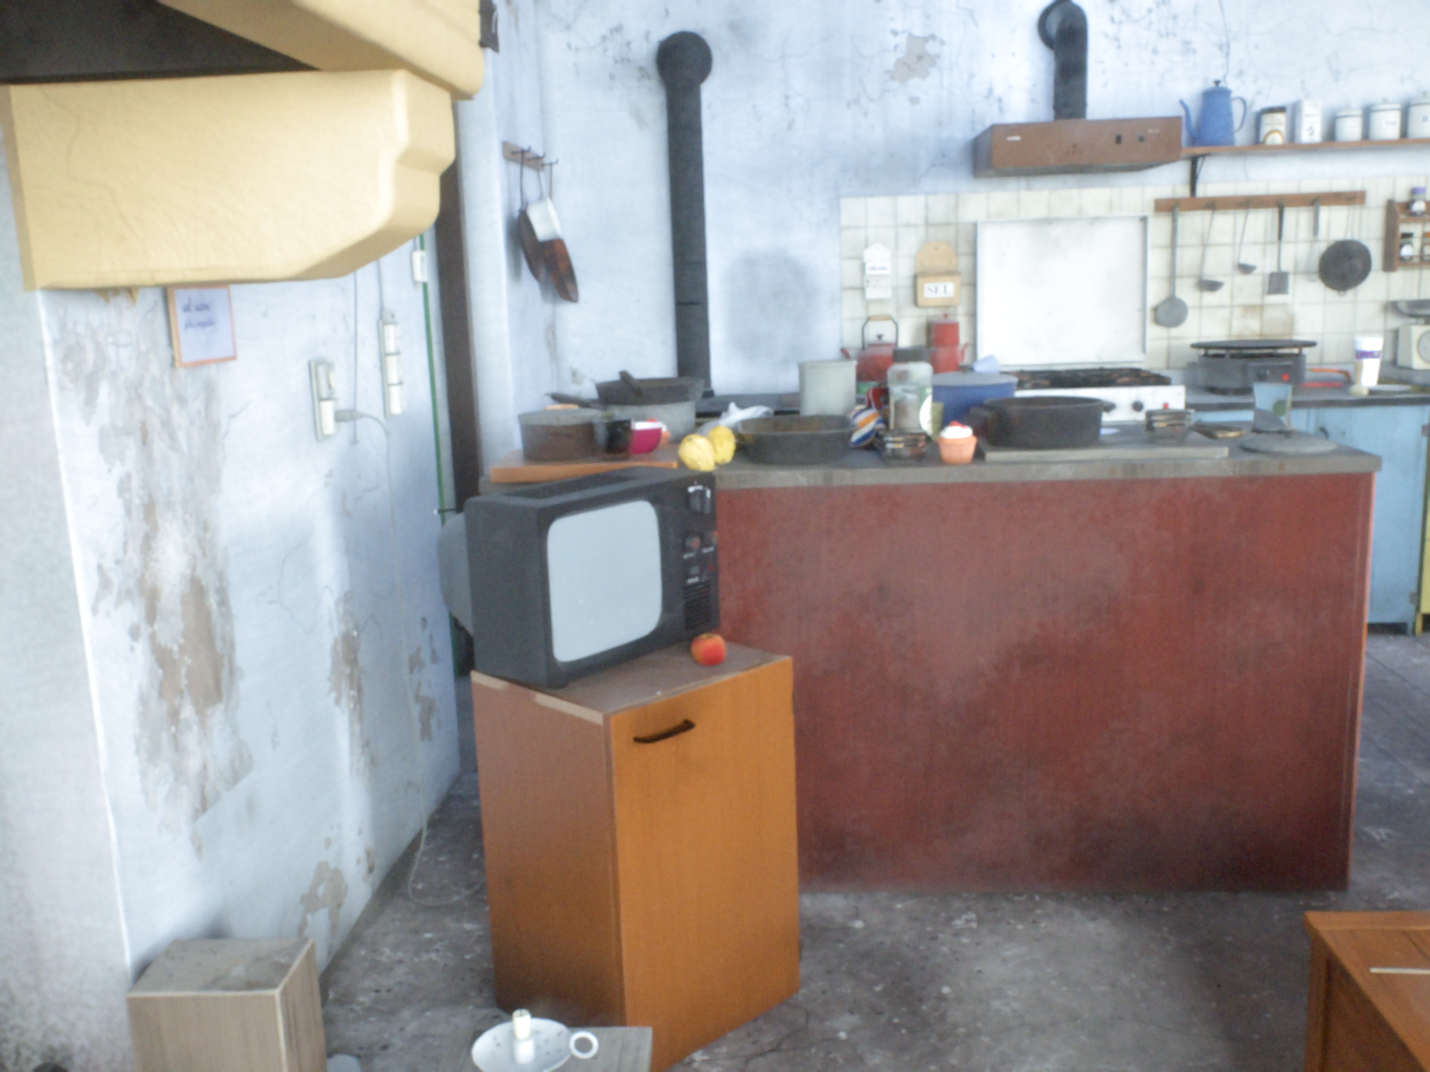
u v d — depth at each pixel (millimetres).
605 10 4685
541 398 4646
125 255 1587
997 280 4719
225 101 1542
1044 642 2589
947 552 2566
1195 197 4658
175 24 1524
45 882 1761
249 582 2182
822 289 4824
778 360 4887
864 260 4786
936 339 4659
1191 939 2489
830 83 4681
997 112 4665
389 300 2959
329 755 2526
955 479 2530
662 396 2880
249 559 2184
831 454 2621
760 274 4829
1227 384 4381
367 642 2755
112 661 1749
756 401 4587
